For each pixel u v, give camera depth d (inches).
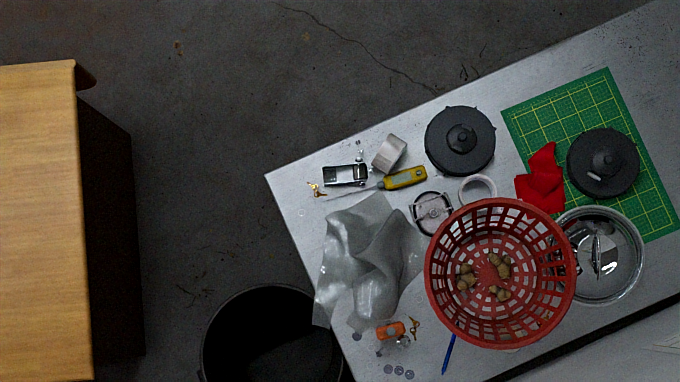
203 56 137.38
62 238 100.89
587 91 101.54
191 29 137.85
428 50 136.68
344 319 99.67
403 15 137.32
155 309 133.66
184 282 133.97
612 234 97.88
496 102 101.74
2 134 102.24
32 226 101.10
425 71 136.36
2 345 99.83
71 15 138.50
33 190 101.51
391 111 135.86
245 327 132.90
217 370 118.79
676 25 102.17
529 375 97.78
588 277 97.47
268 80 136.77
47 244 100.86
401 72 136.43
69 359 99.51
